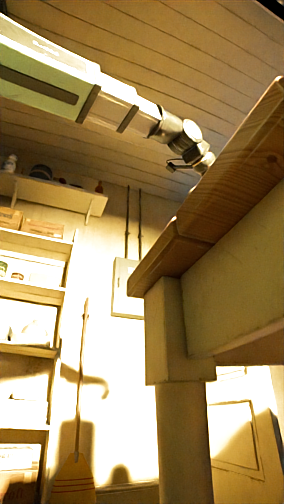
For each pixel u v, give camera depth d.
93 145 2.284
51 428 1.178
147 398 1.708
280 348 0.405
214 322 0.268
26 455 1.117
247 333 0.219
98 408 1.557
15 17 1.418
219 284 0.274
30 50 0.353
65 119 2.046
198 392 0.293
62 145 2.266
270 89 0.173
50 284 1.643
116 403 1.616
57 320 1.762
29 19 1.428
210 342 0.267
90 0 1.364
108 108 0.473
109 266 2.157
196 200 0.257
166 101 1.938
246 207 0.247
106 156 2.394
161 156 2.406
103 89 0.436
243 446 1.188
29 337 1.408
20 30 0.363
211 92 1.864
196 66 1.697
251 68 1.691
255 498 1.047
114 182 2.675
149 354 0.346
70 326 1.776
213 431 1.425
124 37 1.533
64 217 2.237
